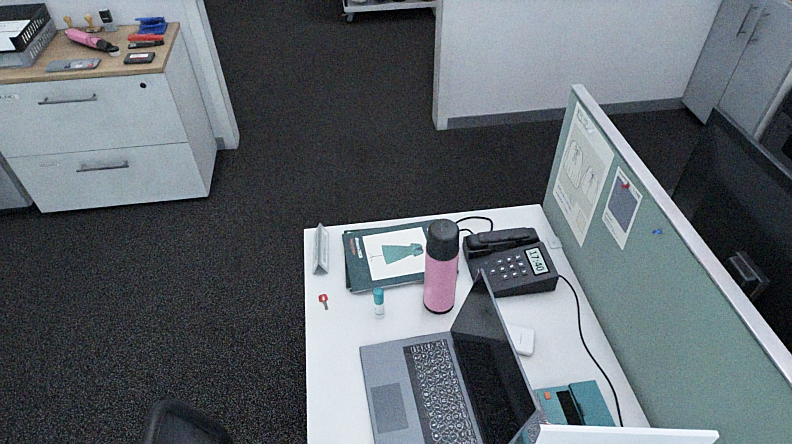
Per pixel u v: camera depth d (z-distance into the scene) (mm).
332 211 2629
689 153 2966
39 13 2256
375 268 1364
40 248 2452
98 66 2163
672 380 989
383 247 1417
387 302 1305
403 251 1407
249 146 3026
